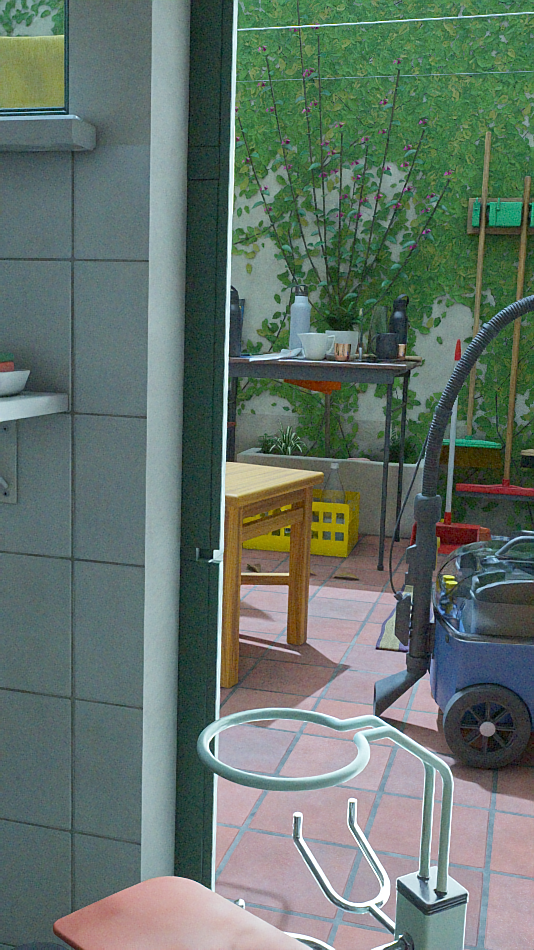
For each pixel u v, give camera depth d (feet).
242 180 13.324
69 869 3.405
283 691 7.198
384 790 5.703
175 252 3.221
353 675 7.579
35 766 3.382
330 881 4.745
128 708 3.251
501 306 12.638
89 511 3.186
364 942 4.282
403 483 12.542
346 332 11.069
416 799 5.606
